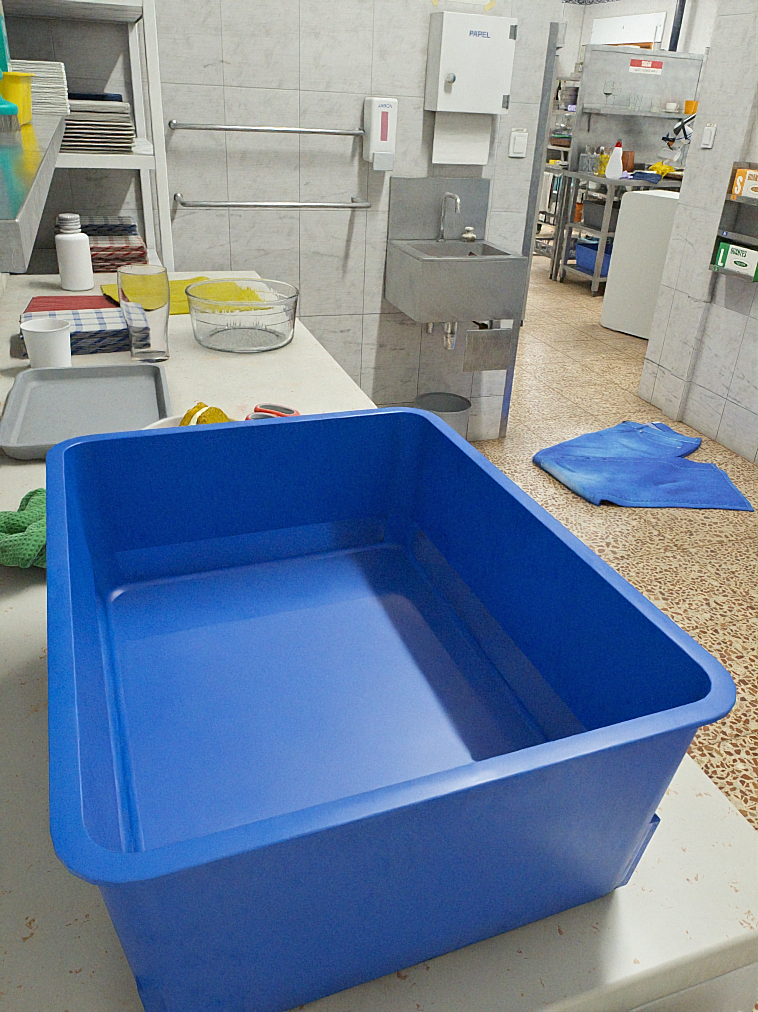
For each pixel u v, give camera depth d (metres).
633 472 3.132
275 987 0.390
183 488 0.682
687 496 3.025
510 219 3.027
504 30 2.583
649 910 0.476
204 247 2.700
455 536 0.680
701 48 10.365
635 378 4.369
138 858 0.298
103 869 0.293
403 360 3.156
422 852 0.371
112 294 1.738
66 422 1.086
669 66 6.090
